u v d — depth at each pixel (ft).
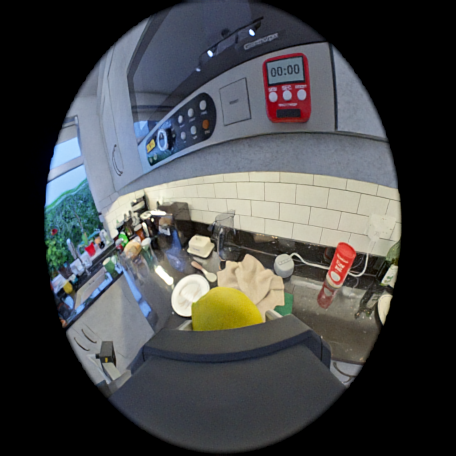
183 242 2.690
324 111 0.303
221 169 0.796
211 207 2.512
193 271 2.143
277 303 1.322
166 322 1.394
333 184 1.112
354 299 0.932
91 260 2.690
